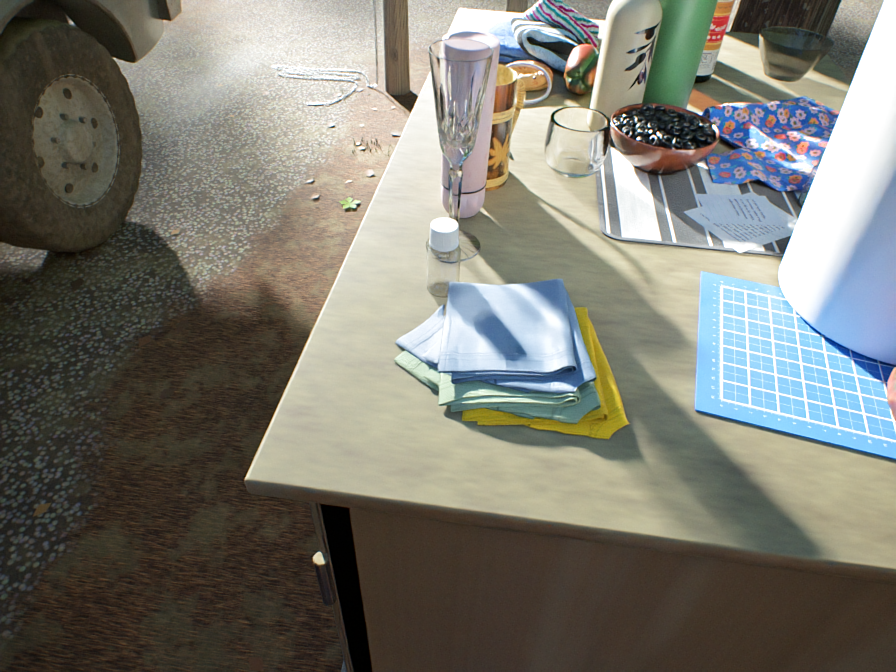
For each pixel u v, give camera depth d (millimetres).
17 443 1759
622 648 667
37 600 1447
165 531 1586
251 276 2345
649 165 863
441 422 557
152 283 2291
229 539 1578
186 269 2359
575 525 489
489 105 695
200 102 3422
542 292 654
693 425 567
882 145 539
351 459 524
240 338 2103
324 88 3630
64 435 1786
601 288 706
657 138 841
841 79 1214
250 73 3744
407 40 3444
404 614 680
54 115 2145
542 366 578
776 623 588
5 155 1912
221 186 2800
